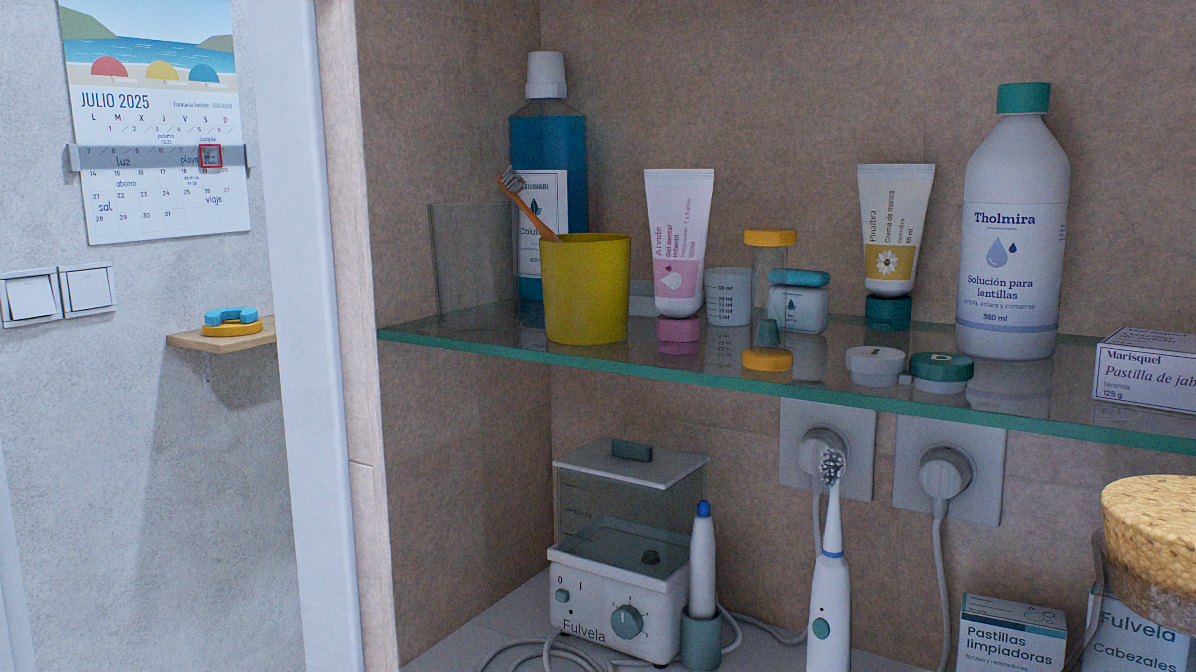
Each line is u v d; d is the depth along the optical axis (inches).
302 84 26.20
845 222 28.25
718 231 30.71
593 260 24.03
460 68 29.66
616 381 34.15
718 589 33.28
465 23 29.67
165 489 61.54
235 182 63.79
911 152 26.79
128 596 59.96
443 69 28.98
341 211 27.06
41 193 52.93
